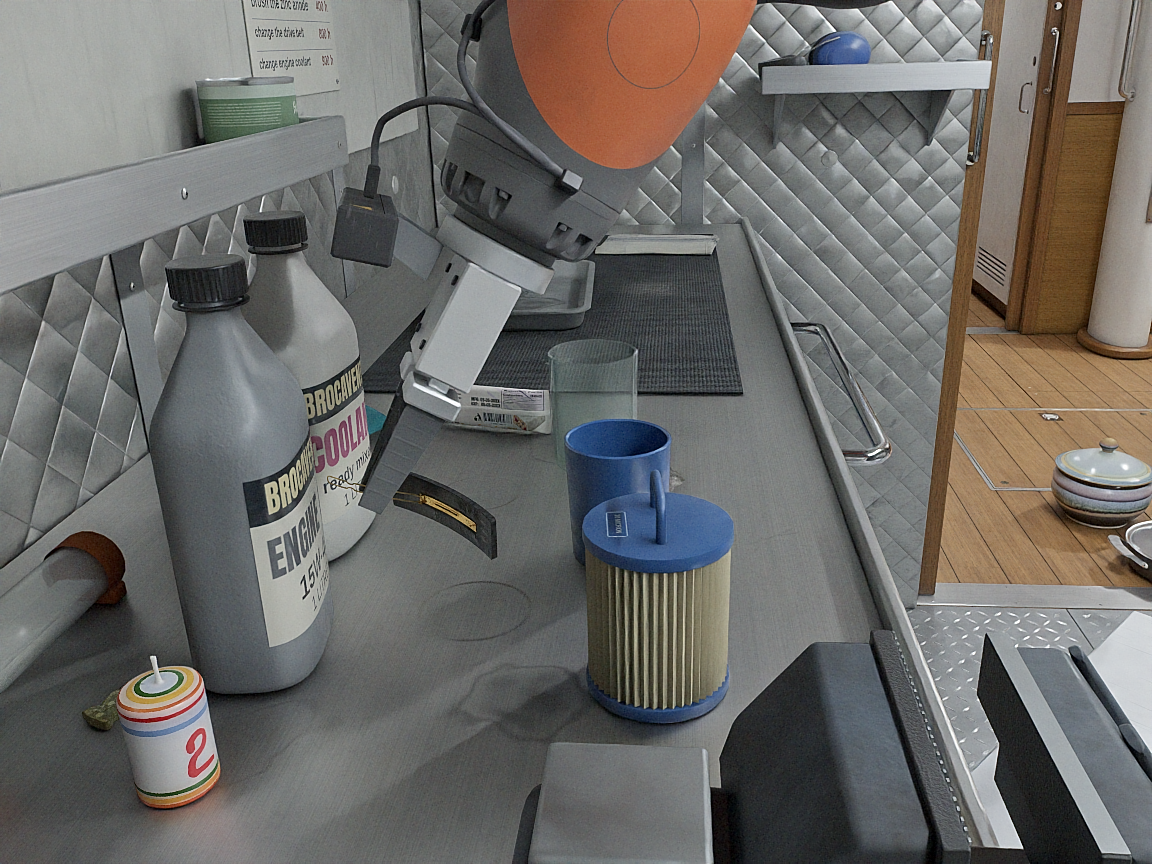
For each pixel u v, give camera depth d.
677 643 0.524
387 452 0.566
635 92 0.499
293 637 0.564
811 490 0.808
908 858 0.278
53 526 0.789
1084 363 3.890
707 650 0.535
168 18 0.930
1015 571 2.415
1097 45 3.851
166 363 0.963
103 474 0.858
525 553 0.722
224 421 0.514
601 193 0.526
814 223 1.969
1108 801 0.290
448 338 0.545
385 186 1.687
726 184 1.957
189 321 0.524
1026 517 2.680
